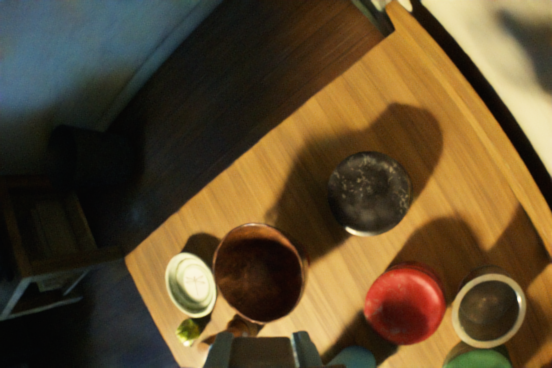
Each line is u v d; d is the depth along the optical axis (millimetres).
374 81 415
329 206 404
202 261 511
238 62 1493
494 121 294
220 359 181
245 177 501
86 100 1624
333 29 1296
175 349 578
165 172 1695
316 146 453
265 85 1437
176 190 1664
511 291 341
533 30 142
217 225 525
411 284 362
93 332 2070
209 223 532
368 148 422
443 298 346
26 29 1063
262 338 152
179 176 1654
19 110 1380
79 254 1631
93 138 1573
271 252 465
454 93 327
